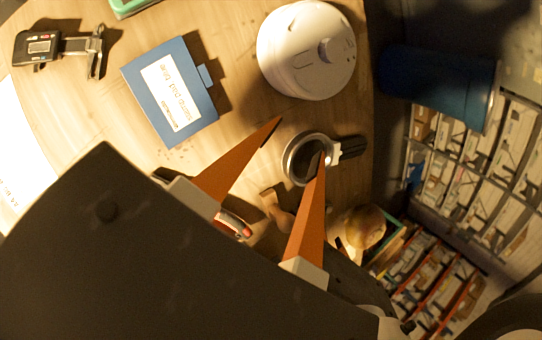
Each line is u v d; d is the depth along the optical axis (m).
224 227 0.341
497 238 1.671
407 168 2.481
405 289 2.456
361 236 0.471
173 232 0.050
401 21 1.360
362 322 0.068
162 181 0.235
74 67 0.126
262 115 0.280
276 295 0.057
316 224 0.108
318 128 0.344
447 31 1.075
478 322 0.055
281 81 0.230
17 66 0.072
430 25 1.174
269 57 0.212
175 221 0.052
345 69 0.246
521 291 1.398
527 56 0.556
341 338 0.060
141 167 0.224
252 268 0.058
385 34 1.351
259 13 0.203
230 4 0.181
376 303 0.178
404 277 3.117
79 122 0.157
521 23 0.446
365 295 0.178
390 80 1.437
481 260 2.145
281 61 0.205
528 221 1.040
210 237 0.056
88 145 0.174
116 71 0.158
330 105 0.333
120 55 0.152
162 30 0.162
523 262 1.377
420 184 2.749
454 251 2.558
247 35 0.212
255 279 0.056
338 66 0.237
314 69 0.223
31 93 0.104
